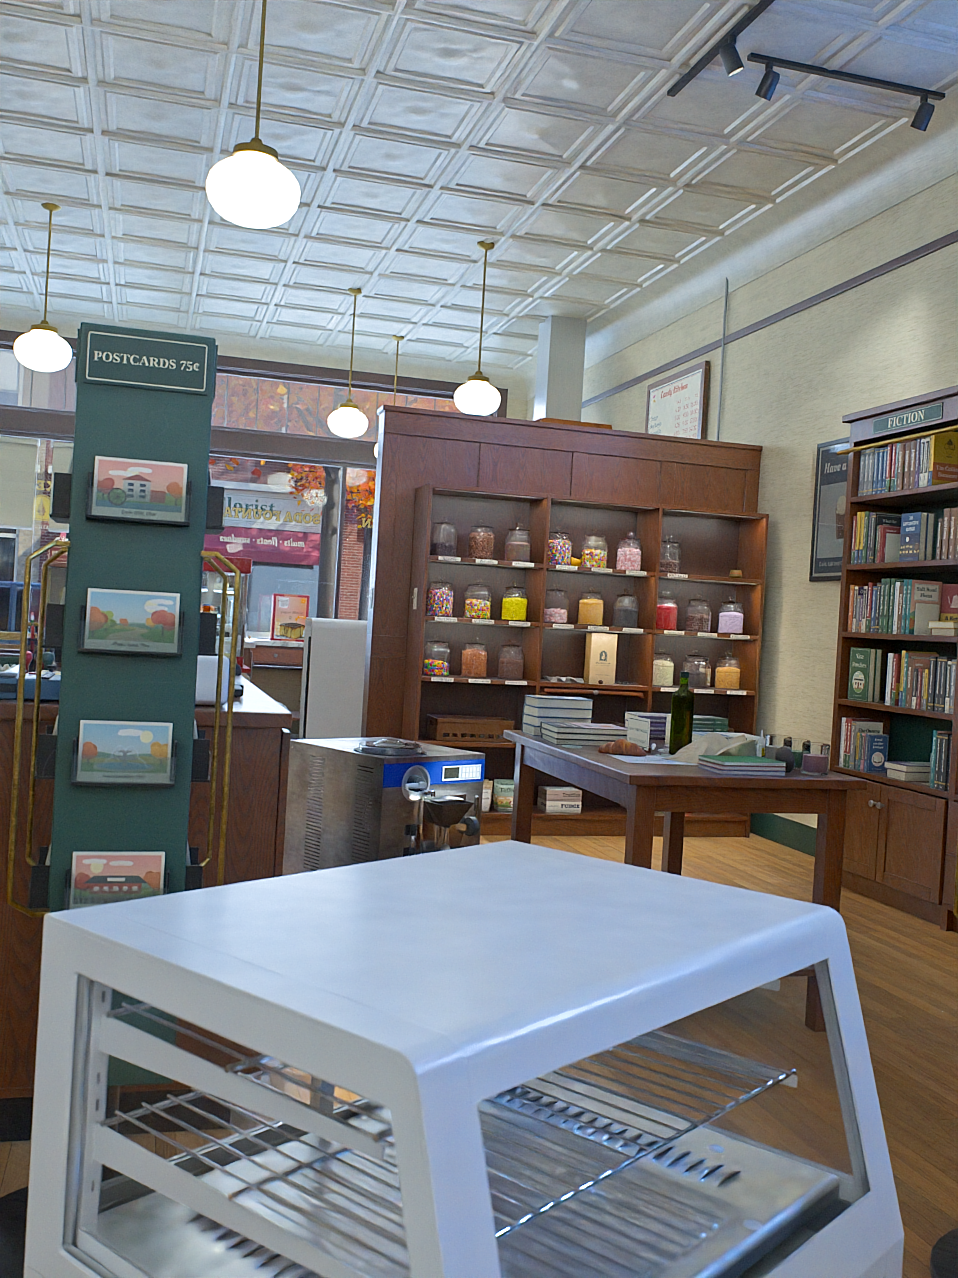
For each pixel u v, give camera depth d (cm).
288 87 558.4
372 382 1126.4
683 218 705.5
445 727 636.1
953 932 483.7
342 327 1021.7
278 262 836.1
